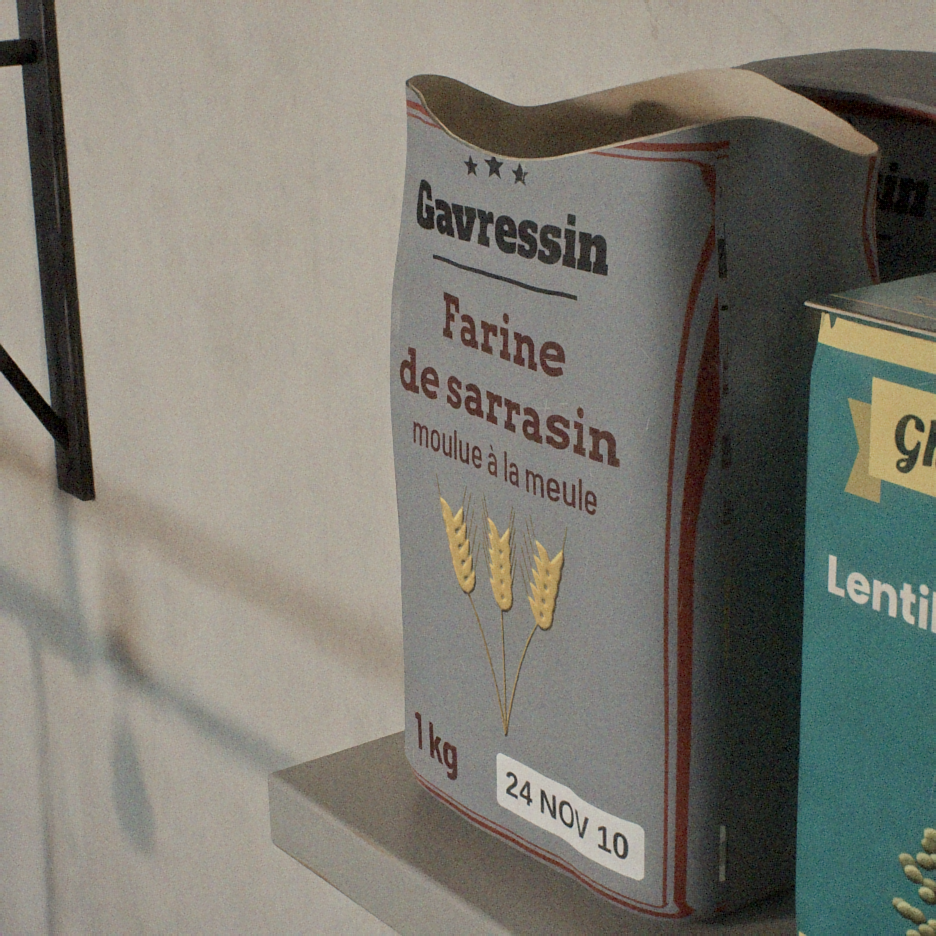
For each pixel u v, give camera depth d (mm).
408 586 521
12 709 1336
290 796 547
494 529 482
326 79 880
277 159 926
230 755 1089
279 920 1083
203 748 1114
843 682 399
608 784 467
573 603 464
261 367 976
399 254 503
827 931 419
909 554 378
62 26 1074
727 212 427
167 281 1036
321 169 898
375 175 865
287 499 982
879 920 405
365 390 906
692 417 433
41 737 1304
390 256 868
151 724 1163
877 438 379
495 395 471
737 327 432
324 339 925
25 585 1273
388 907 516
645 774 459
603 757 466
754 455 441
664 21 702
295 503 977
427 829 523
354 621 955
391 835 520
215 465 1035
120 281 1079
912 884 395
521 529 472
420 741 530
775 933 471
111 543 1156
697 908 468
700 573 442
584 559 456
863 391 379
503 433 471
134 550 1133
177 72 984
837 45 640
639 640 449
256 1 913
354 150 874
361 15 849
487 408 475
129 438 1109
